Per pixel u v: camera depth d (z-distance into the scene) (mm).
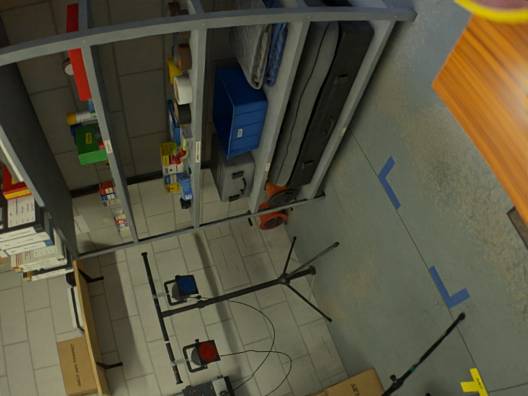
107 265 2856
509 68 207
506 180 230
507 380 1274
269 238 3241
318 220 2663
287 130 1851
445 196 1472
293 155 1999
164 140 2162
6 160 1287
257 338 2776
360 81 1642
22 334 2422
